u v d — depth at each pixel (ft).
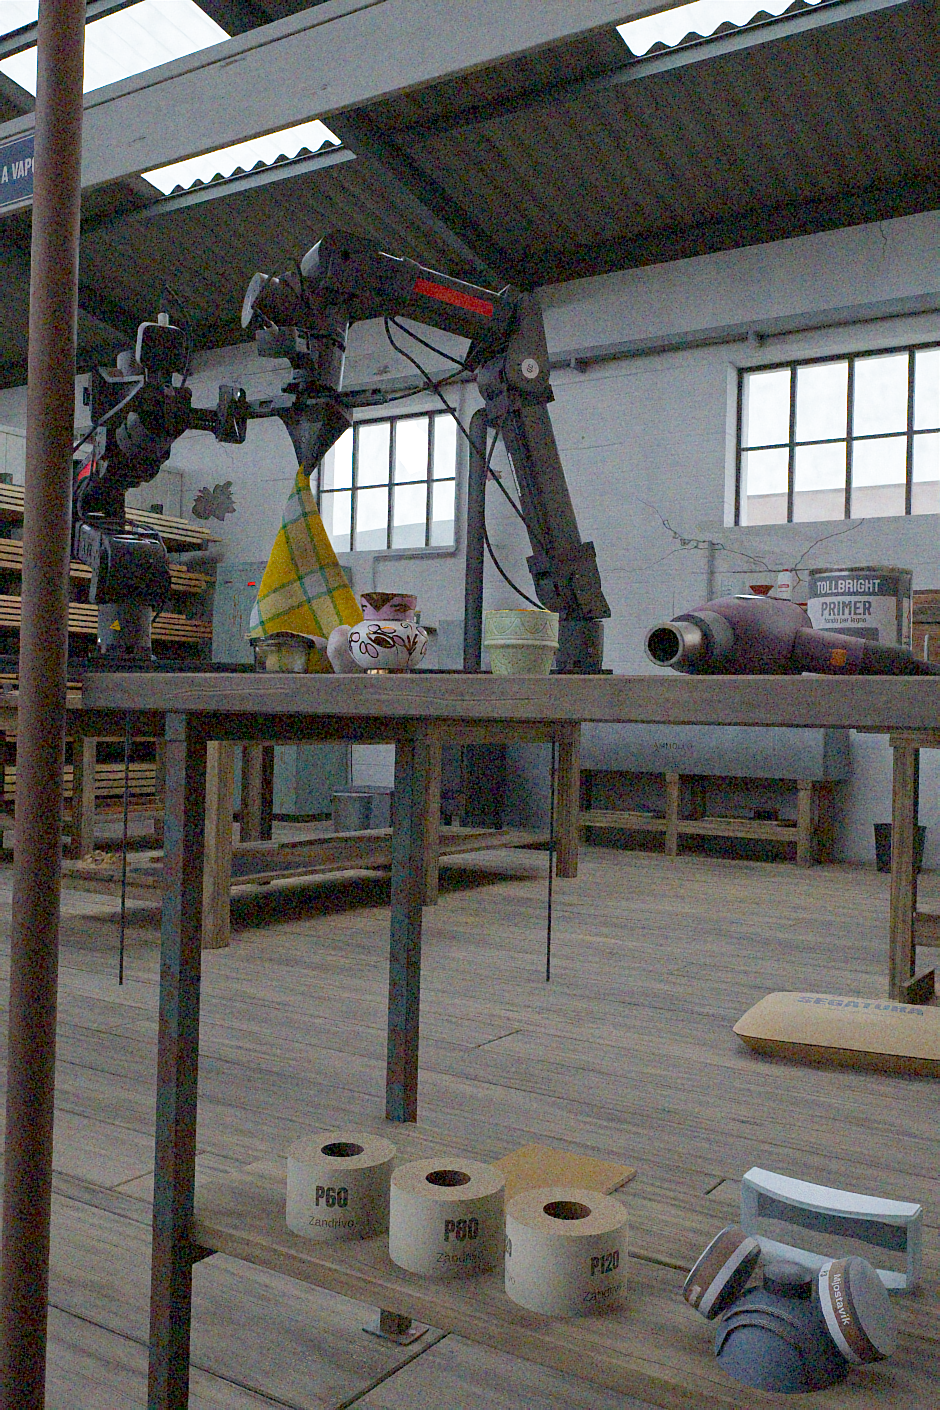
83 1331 5.167
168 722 4.160
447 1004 11.147
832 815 23.482
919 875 21.756
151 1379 4.134
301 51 11.563
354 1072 8.968
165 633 30.621
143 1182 6.798
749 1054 9.724
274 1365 4.934
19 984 4.261
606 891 18.714
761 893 18.943
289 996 11.306
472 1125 7.877
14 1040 4.263
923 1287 3.779
